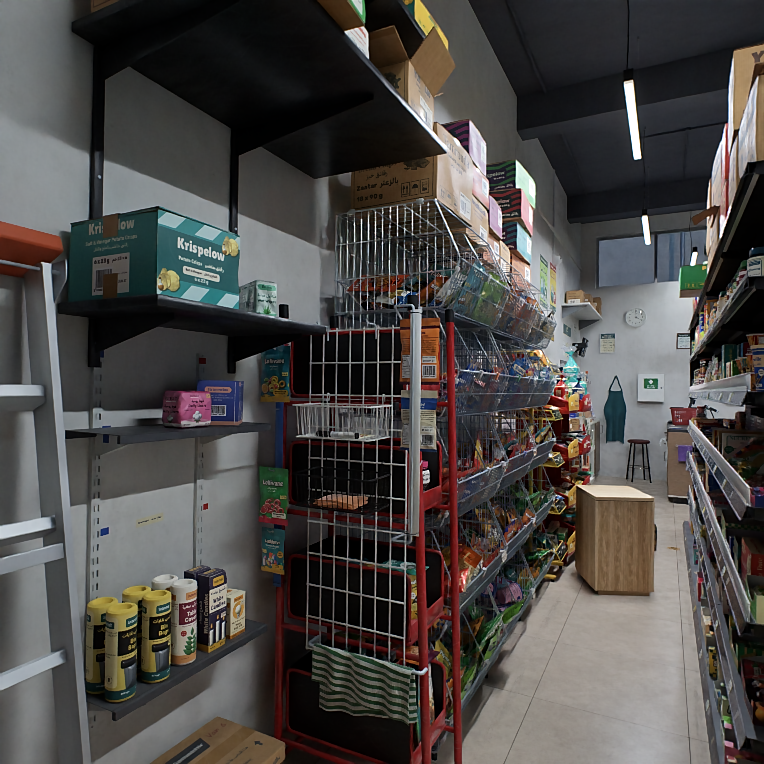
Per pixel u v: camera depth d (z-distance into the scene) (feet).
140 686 4.241
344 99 5.217
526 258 12.552
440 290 6.677
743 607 4.928
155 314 4.117
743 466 5.949
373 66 4.771
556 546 13.200
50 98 4.140
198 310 4.024
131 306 3.816
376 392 5.666
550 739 6.995
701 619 8.946
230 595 5.112
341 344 5.864
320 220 7.376
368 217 7.022
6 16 3.862
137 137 4.822
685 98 14.950
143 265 3.815
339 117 5.564
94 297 4.046
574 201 25.417
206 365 5.559
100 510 4.477
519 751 6.755
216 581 4.860
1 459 3.847
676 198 23.540
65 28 4.241
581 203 25.277
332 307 7.652
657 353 27.961
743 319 7.330
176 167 5.207
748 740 4.735
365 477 5.446
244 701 6.087
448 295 6.777
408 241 8.559
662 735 7.103
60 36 4.206
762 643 6.032
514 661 9.000
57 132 4.189
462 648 7.678
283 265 6.669
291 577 6.107
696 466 13.313
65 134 4.245
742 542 5.698
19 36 3.940
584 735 7.084
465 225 7.626
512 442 9.170
